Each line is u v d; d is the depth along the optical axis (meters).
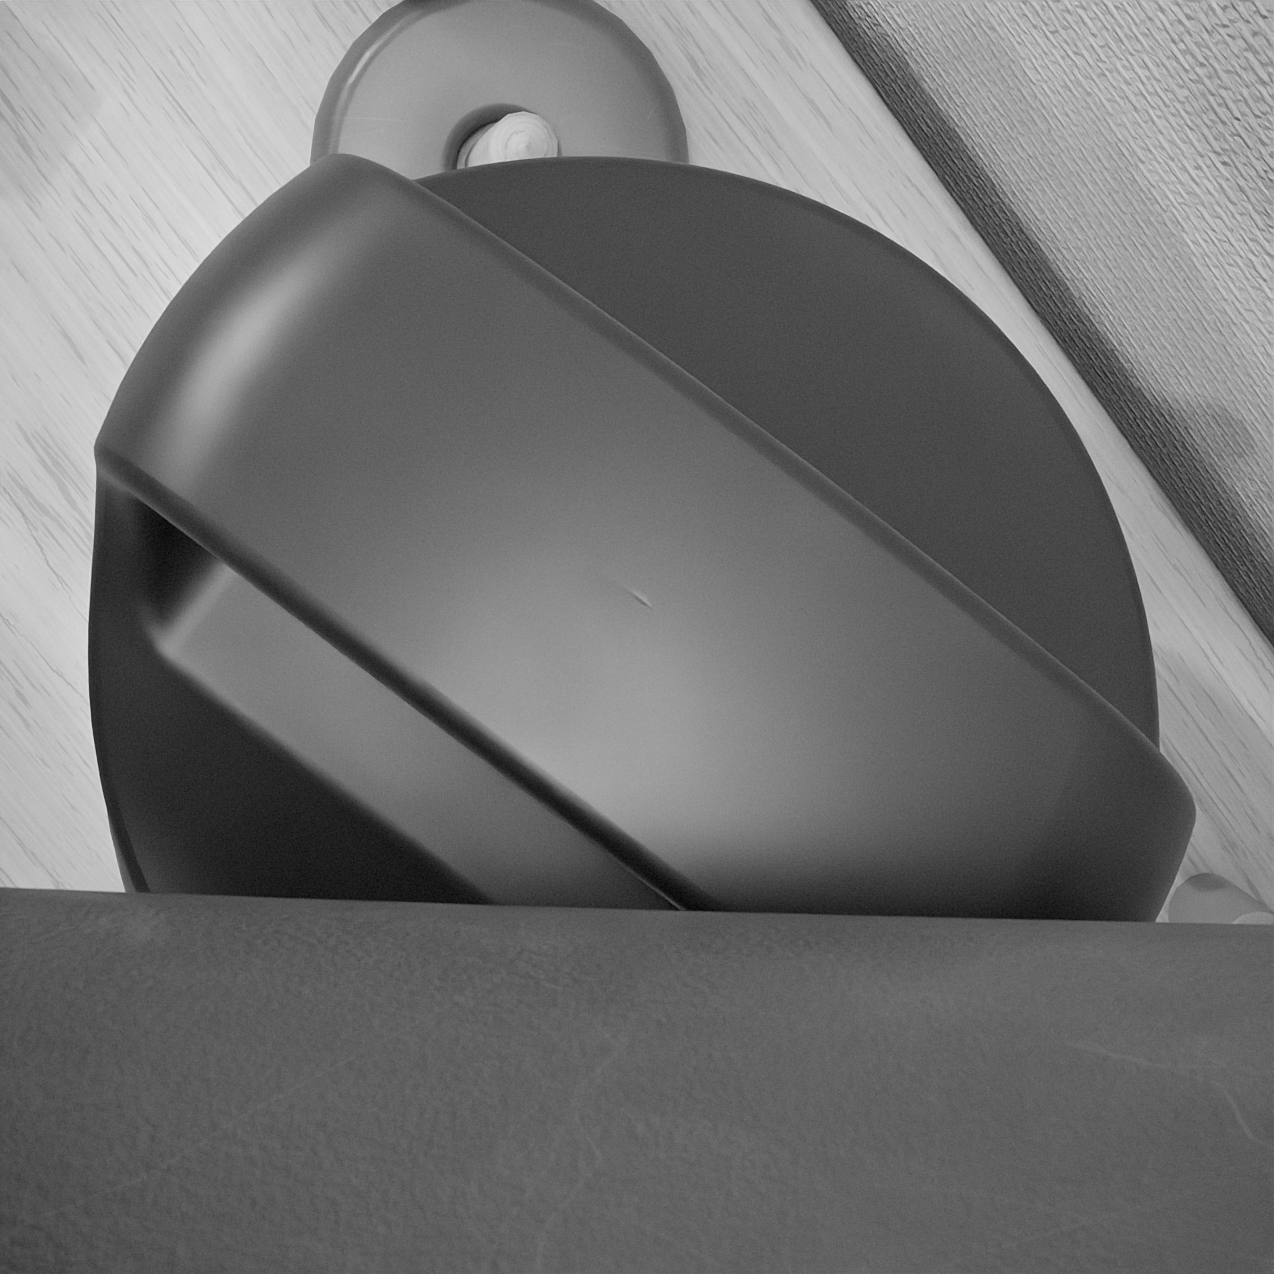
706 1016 0.071
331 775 0.120
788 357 0.128
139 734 0.122
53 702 0.660
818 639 0.095
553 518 0.094
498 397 0.095
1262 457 0.651
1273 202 0.508
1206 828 0.653
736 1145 0.066
